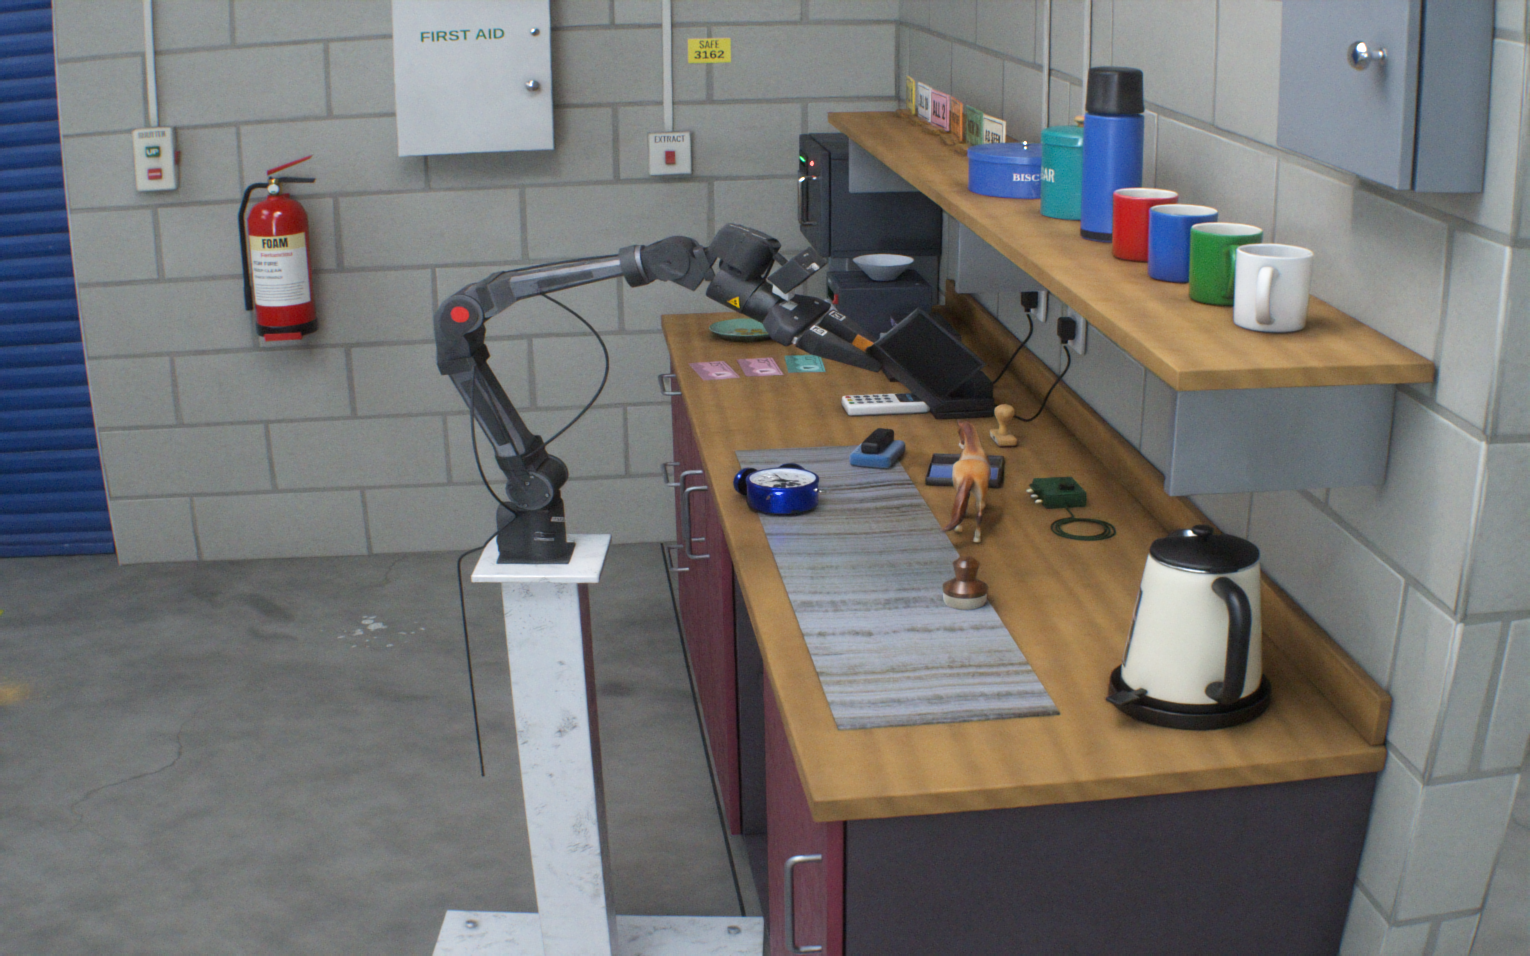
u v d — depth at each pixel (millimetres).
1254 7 2124
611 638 4173
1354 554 1977
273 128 4195
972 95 3631
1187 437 1825
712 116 4343
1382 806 1917
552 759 2498
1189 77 2381
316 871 3122
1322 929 2001
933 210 3982
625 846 3244
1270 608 2182
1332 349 1790
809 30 4288
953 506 2480
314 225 4309
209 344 4389
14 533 4627
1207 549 1940
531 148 4162
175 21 4050
